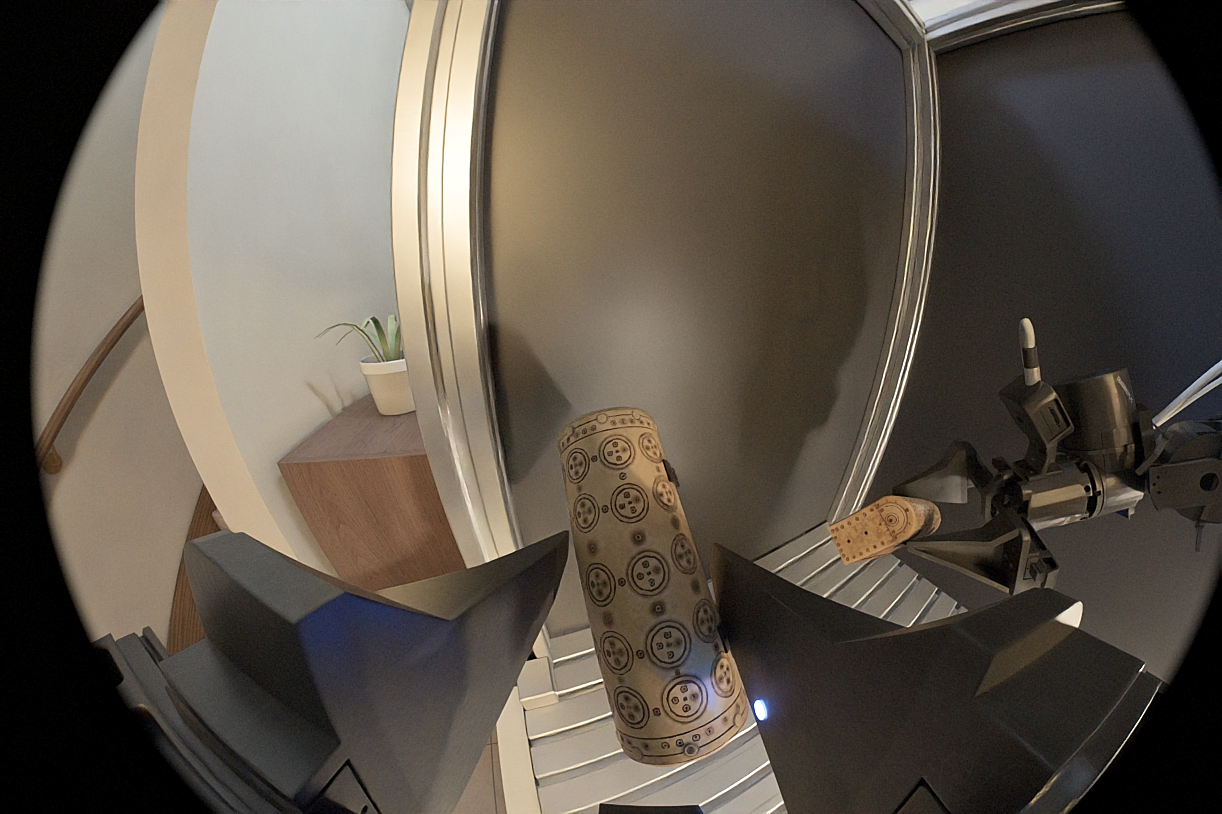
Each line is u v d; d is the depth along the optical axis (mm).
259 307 288
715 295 230
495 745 526
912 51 223
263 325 299
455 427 152
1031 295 205
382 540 401
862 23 198
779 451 335
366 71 422
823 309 292
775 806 116
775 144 209
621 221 183
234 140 173
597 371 210
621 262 192
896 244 324
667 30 147
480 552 172
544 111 142
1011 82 147
